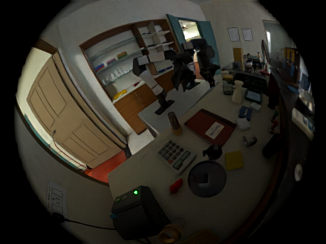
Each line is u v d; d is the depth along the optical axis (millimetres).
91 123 1021
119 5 496
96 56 834
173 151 358
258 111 319
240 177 182
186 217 152
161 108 713
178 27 1254
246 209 81
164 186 269
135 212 132
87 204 147
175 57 395
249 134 274
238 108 405
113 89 1291
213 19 1338
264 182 107
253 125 289
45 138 583
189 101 668
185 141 397
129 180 323
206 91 696
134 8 681
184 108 623
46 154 106
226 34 1507
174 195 231
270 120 240
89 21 430
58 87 536
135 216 120
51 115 570
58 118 666
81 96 843
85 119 947
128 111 1337
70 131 854
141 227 92
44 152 99
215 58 2290
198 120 441
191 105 620
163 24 1072
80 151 1061
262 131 241
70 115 787
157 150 412
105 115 1375
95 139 1153
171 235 68
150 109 788
